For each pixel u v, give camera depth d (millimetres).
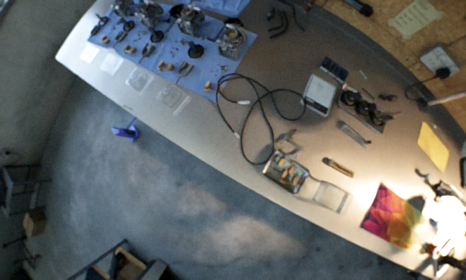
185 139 537
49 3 799
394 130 534
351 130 530
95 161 1435
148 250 1361
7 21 553
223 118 535
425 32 328
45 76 1144
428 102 497
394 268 1303
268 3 580
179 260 1354
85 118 1474
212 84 550
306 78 551
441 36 295
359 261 1328
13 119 958
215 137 537
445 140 527
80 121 1472
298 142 533
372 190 517
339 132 535
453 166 516
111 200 1402
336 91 547
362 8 404
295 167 526
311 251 1351
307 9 532
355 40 565
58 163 1436
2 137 884
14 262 933
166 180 1416
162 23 577
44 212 1385
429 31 315
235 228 1379
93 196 1405
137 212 1393
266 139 535
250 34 566
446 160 516
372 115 524
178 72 542
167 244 1367
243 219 1385
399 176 519
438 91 453
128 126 1367
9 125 931
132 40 573
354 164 525
